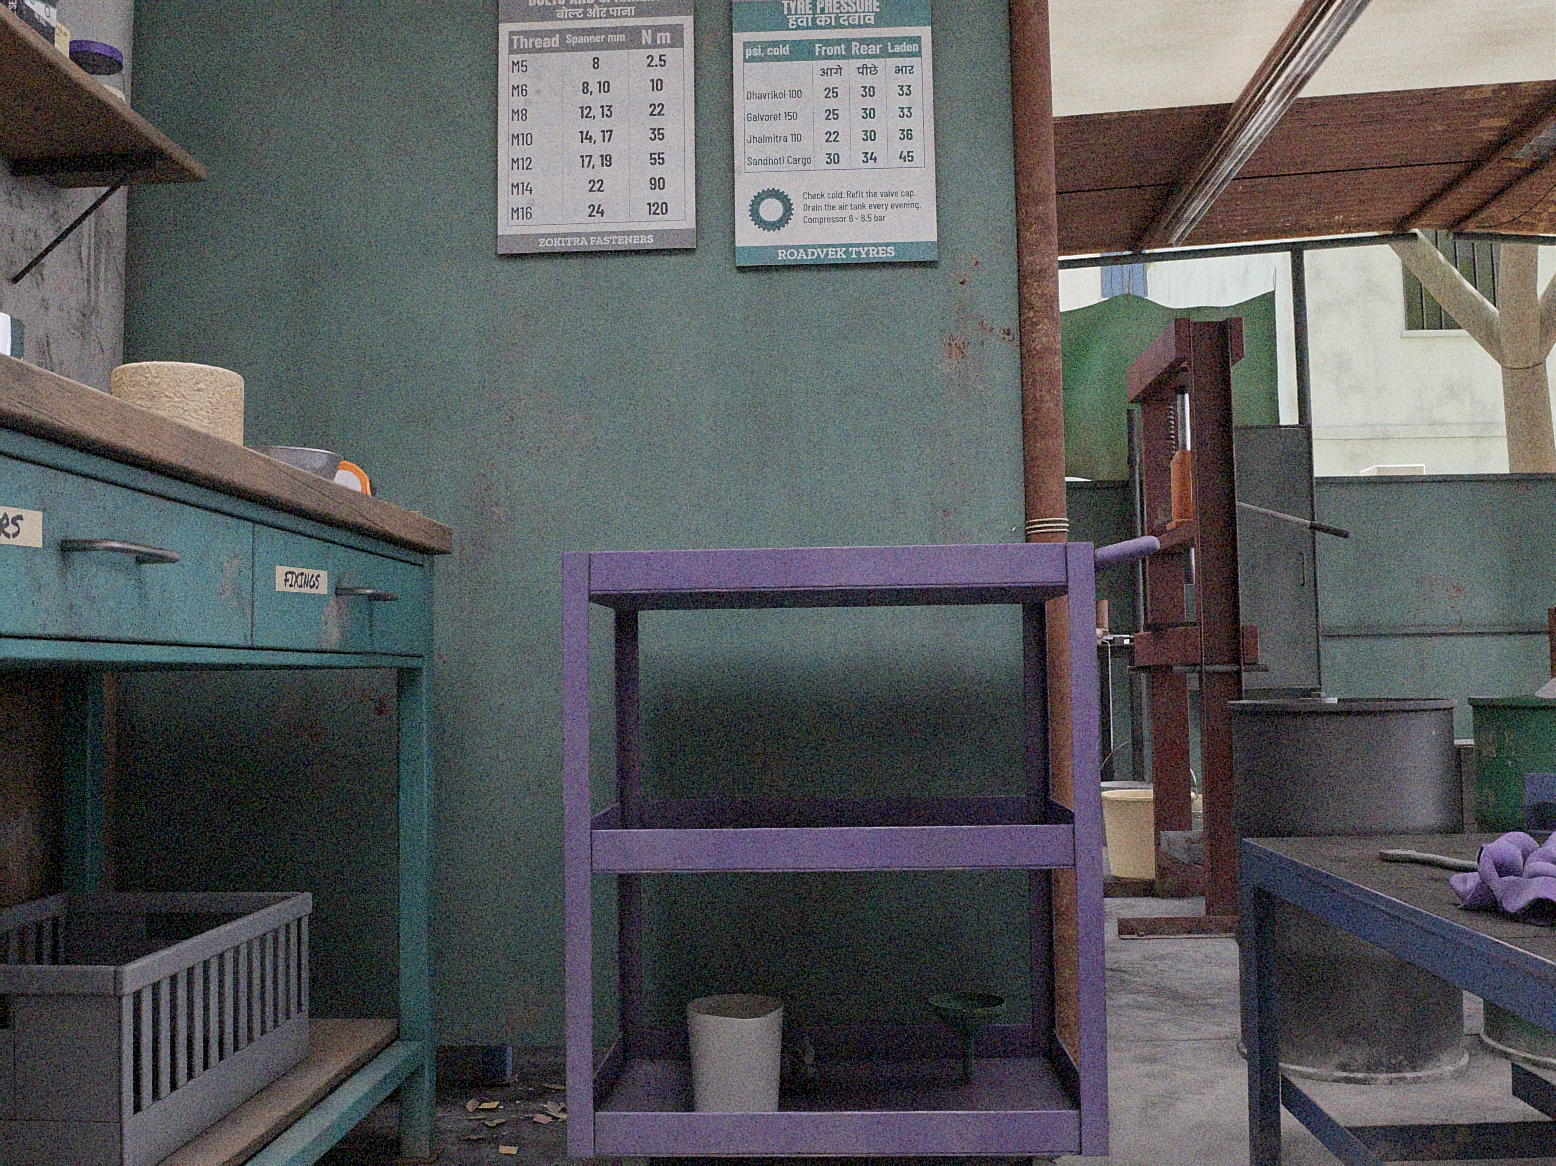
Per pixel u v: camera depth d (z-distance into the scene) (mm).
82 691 1909
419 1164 1838
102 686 1942
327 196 2154
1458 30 4334
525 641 2094
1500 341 7346
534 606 2097
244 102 2170
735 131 2122
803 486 2090
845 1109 1713
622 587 1606
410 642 1830
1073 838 1565
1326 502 6365
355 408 2129
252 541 1342
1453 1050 2153
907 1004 2033
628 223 2120
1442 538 6331
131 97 2180
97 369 2075
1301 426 6243
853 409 2095
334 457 1632
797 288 2111
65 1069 1258
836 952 2043
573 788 1590
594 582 1608
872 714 2063
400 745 1884
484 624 2098
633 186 2123
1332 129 5158
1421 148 5432
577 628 1602
